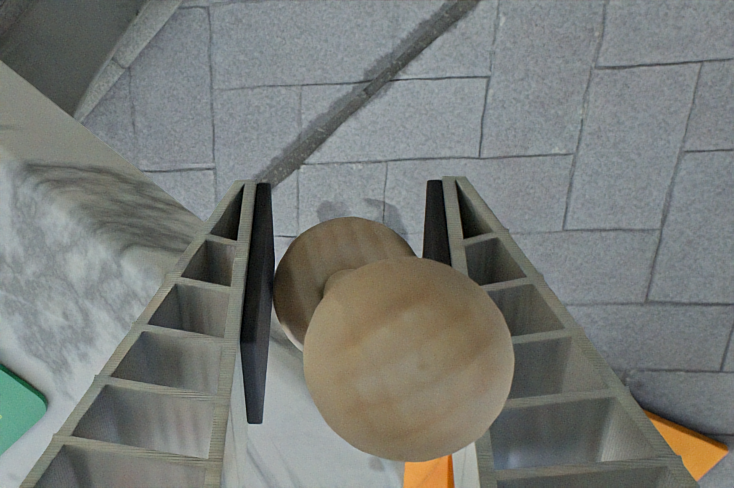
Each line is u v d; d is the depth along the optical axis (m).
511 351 0.060
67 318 0.392
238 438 0.123
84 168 0.380
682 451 1.269
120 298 0.380
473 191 0.138
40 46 0.816
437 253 0.130
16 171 0.360
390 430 0.058
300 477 0.409
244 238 0.137
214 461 0.108
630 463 0.101
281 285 0.142
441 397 0.057
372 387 0.058
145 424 0.121
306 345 0.063
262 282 0.133
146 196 0.393
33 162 0.364
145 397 0.118
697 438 1.253
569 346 0.116
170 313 0.132
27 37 0.810
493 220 0.133
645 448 0.103
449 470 1.336
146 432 0.122
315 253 0.141
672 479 0.099
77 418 0.115
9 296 0.393
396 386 0.057
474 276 0.133
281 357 0.385
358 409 0.059
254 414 0.132
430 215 0.137
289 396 0.386
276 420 0.395
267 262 0.141
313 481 0.409
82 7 0.879
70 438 0.113
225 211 0.142
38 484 0.109
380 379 0.057
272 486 0.416
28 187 0.362
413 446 0.059
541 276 0.123
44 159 0.369
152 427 0.121
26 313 0.396
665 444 0.102
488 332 0.058
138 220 0.381
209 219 0.141
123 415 0.122
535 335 0.116
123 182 0.390
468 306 0.058
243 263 0.133
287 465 0.407
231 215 0.145
